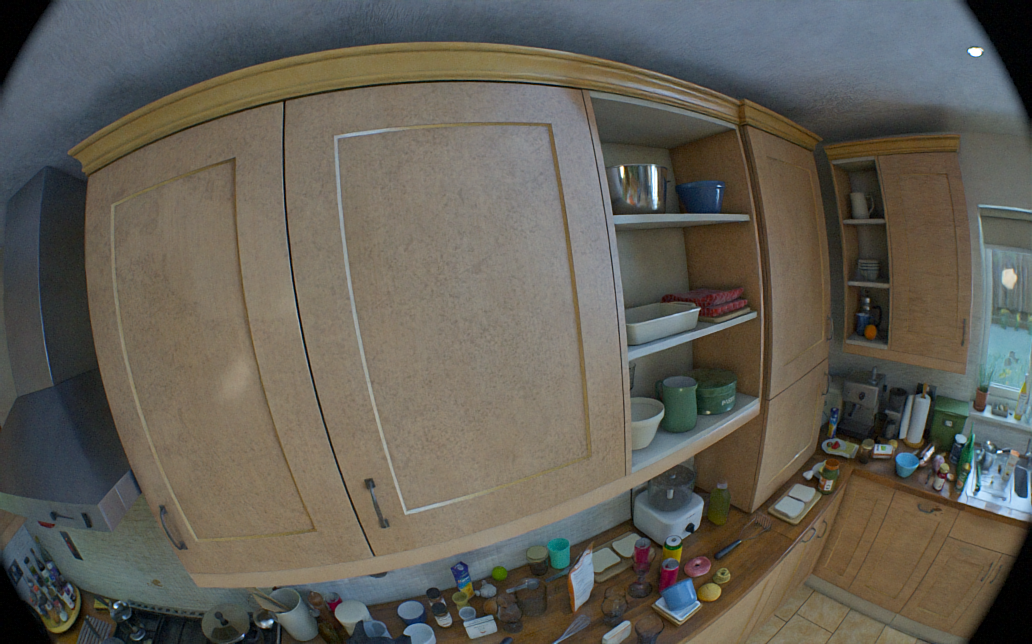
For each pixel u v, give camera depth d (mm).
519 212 702
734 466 1218
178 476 492
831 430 1381
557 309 750
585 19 630
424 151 626
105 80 251
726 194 1040
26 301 291
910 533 690
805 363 1148
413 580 1034
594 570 1060
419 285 650
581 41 735
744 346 1097
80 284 529
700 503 1135
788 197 1030
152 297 459
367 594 978
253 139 500
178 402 494
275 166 525
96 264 383
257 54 499
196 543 496
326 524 611
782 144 1002
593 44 750
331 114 548
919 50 255
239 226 514
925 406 906
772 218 976
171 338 483
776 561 843
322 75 514
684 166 1174
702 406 1044
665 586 885
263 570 559
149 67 326
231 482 541
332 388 603
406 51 543
